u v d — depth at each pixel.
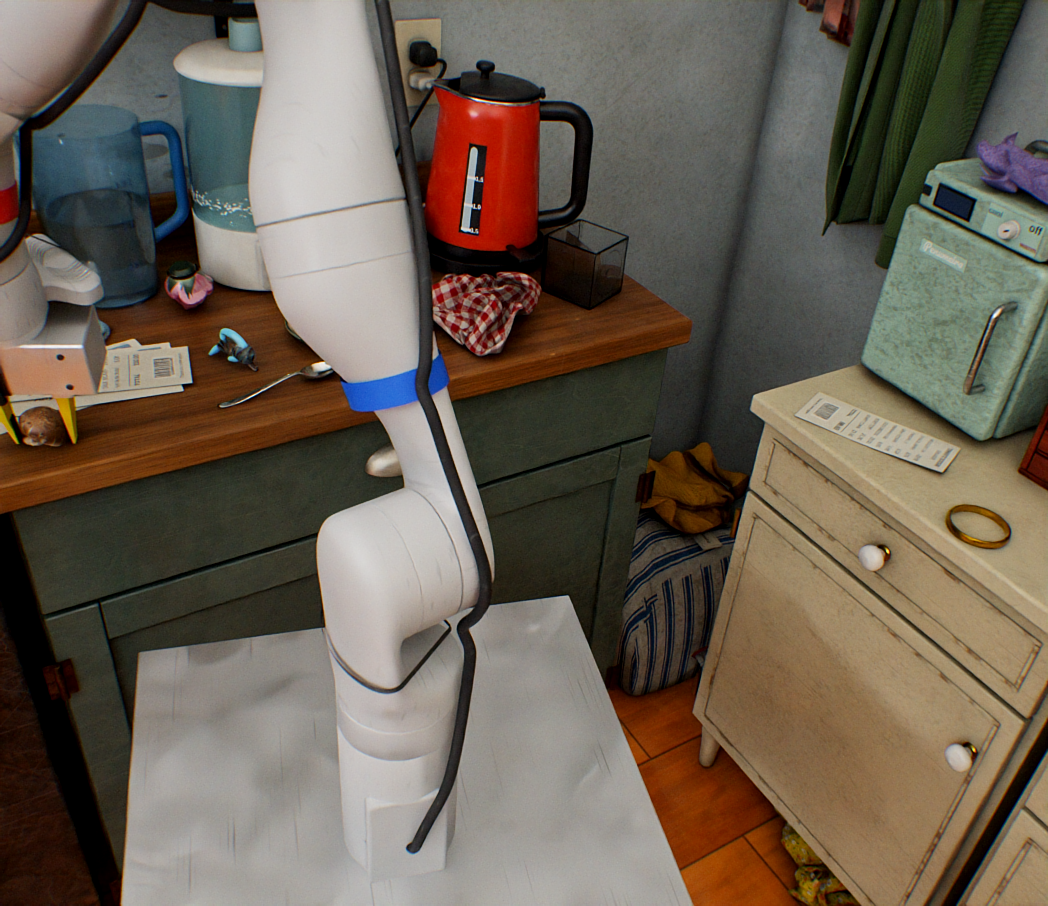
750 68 1.731
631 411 1.330
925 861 1.275
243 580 1.132
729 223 1.909
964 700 1.156
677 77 1.659
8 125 0.653
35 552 0.974
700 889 1.568
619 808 0.851
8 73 0.615
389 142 0.585
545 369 1.161
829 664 1.342
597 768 0.882
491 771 0.871
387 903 0.767
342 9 0.573
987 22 1.345
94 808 1.596
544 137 1.584
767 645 1.447
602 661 1.629
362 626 0.619
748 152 1.836
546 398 1.231
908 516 1.140
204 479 1.031
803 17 1.678
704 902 1.550
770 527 1.372
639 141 1.689
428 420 0.595
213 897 0.759
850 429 1.261
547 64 1.517
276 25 0.584
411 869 0.782
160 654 0.949
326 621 0.677
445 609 0.636
